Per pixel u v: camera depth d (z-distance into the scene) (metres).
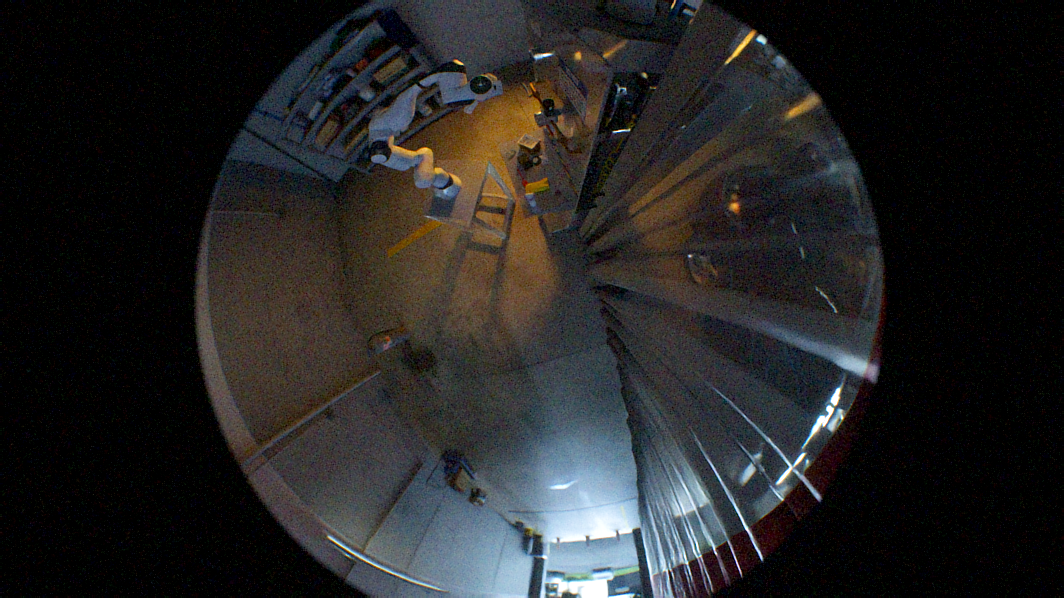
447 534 1.680
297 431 0.769
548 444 2.424
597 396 2.204
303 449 0.713
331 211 2.063
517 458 2.552
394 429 2.322
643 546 2.268
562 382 2.212
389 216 2.085
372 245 2.184
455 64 0.268
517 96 1.654
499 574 1.488
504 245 2.012
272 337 0.873
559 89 0.415
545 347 2.156
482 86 0.346
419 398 2.533
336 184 2.088
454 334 2.248
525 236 1.976
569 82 0.330
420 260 2.137
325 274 1.938
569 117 0.495
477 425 2.486
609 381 2.155
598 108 0.310
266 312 0.834
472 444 2.594
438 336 2.280
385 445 1.982
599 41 0.131
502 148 0.997
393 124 0.375
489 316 2.160
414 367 2.425
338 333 2.004
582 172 0.687
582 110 0.380
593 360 2.128
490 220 1.981
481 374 2.304
